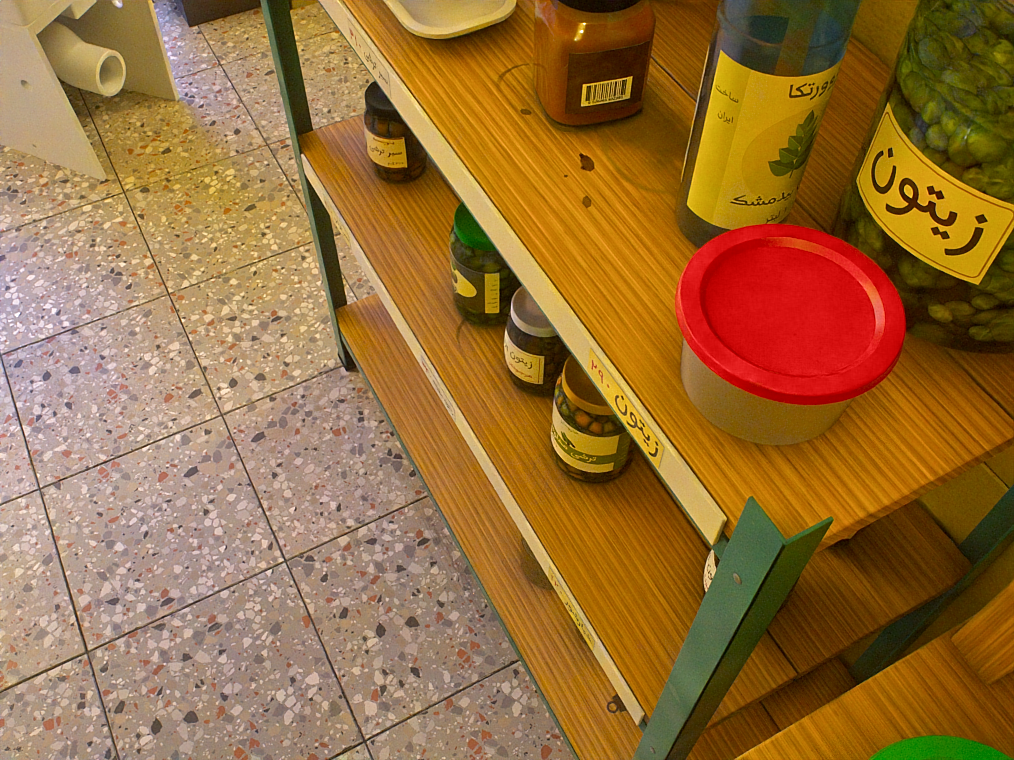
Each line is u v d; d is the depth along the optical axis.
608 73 0.686
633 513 0.957
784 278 0.557
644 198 0.689
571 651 1.244
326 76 2.126
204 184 1.925
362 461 1.558
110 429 1.590
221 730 1.311
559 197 0.689
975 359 0.608
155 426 1.594
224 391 1.635
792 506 0.546
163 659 1.367
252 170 1.950
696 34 0.802
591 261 0.653
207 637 1.386
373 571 1.447
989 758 0.515
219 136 2.009
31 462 1.556
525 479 0.979
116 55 1.879
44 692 1.339
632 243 0.663
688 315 0.536
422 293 1.121
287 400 1.625
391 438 1.583
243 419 1.603
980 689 0.607
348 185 1.224
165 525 1.489
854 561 0.929
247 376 1.653
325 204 1.235
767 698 1.211
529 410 1.028
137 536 1.478
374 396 1.517
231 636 1.387
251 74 2.128
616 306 0.631
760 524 0.504
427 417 1.452
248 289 1.767
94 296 1.755
